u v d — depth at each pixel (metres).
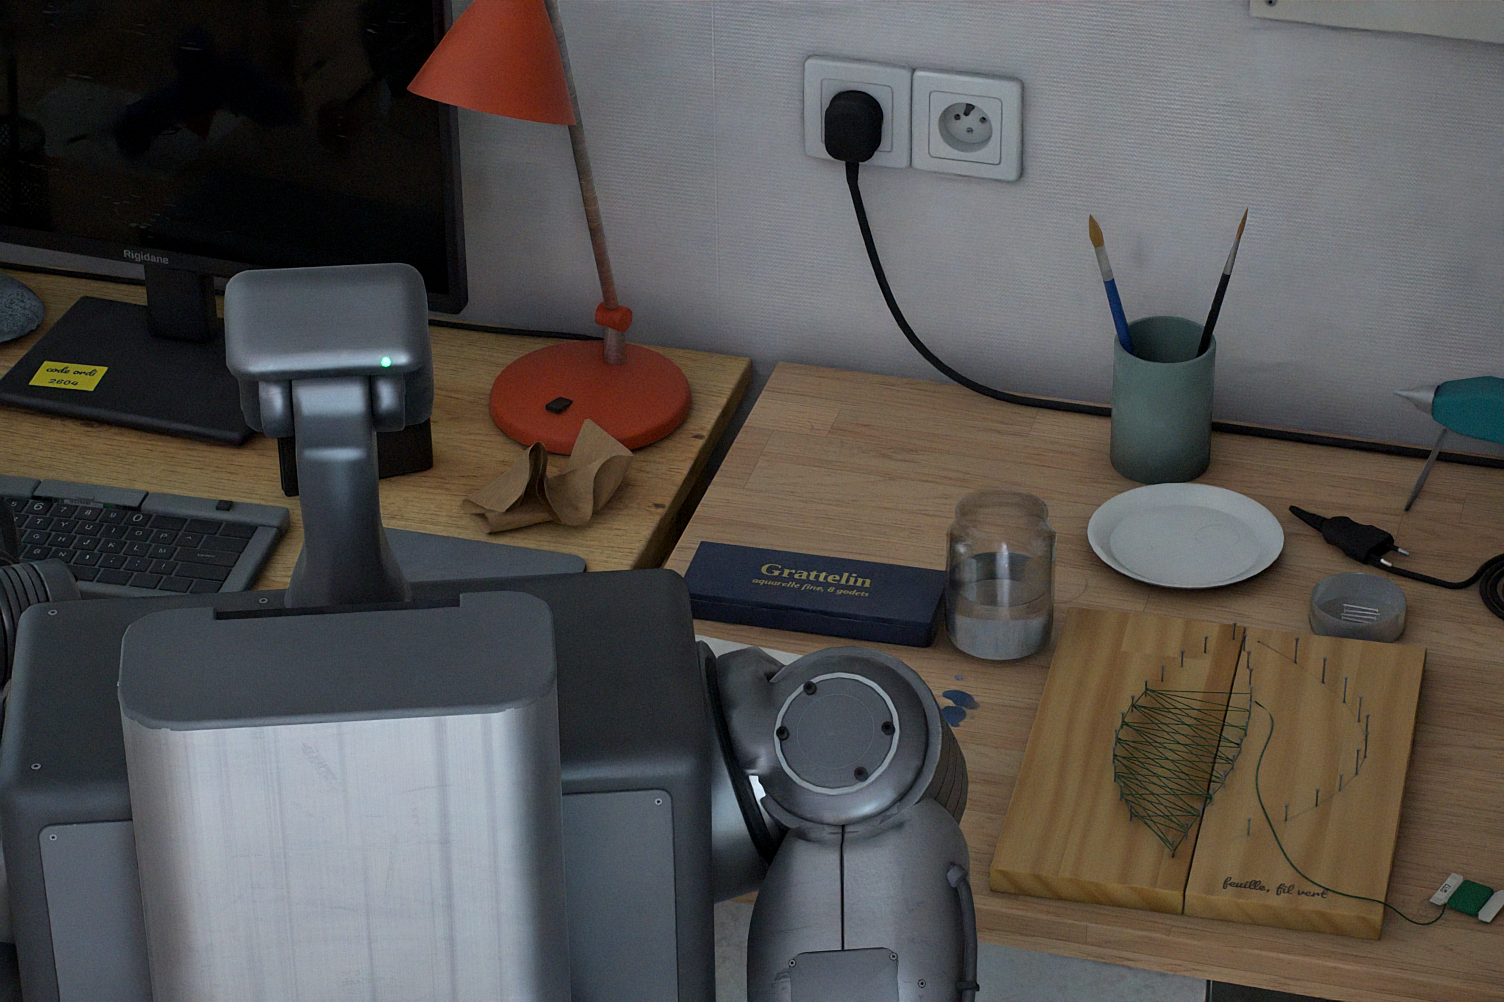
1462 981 2.483
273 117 2.954
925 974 2.137
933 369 3.108
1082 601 2.839
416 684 1.942
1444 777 2.660
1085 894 2.549
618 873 2.131
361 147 2.943
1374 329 2.987
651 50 3.034
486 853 1.973
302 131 2.952
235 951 1.991
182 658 1.963
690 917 2.152
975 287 3.061
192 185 3.008
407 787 1.949
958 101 2.975
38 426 3.057
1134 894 2.540
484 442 3.029
